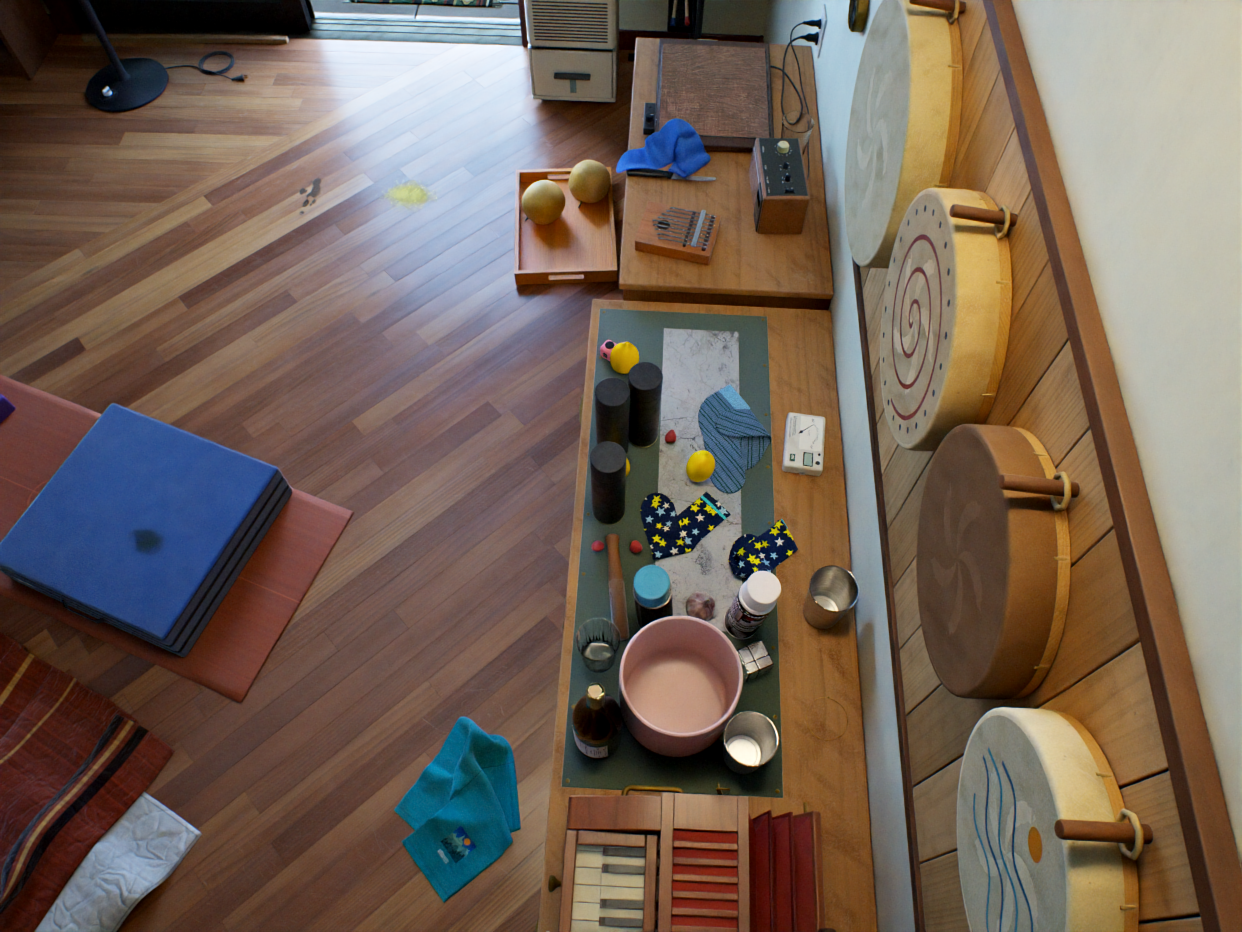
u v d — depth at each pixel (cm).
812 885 129.9
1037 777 76.2
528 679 245.7
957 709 111.4
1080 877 69.4
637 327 205.2
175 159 343.6
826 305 210.7
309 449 280.6
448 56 375.7
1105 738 76.1
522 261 318.6
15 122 353.7
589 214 330.3
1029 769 77.9
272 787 230.5
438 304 309.7
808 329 206.0
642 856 134.6
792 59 247.6
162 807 227.4
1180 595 69.5
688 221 212.0
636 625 170.2
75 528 249.1
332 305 308.9
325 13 389.6
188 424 284.4
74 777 226.8
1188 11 71.4
